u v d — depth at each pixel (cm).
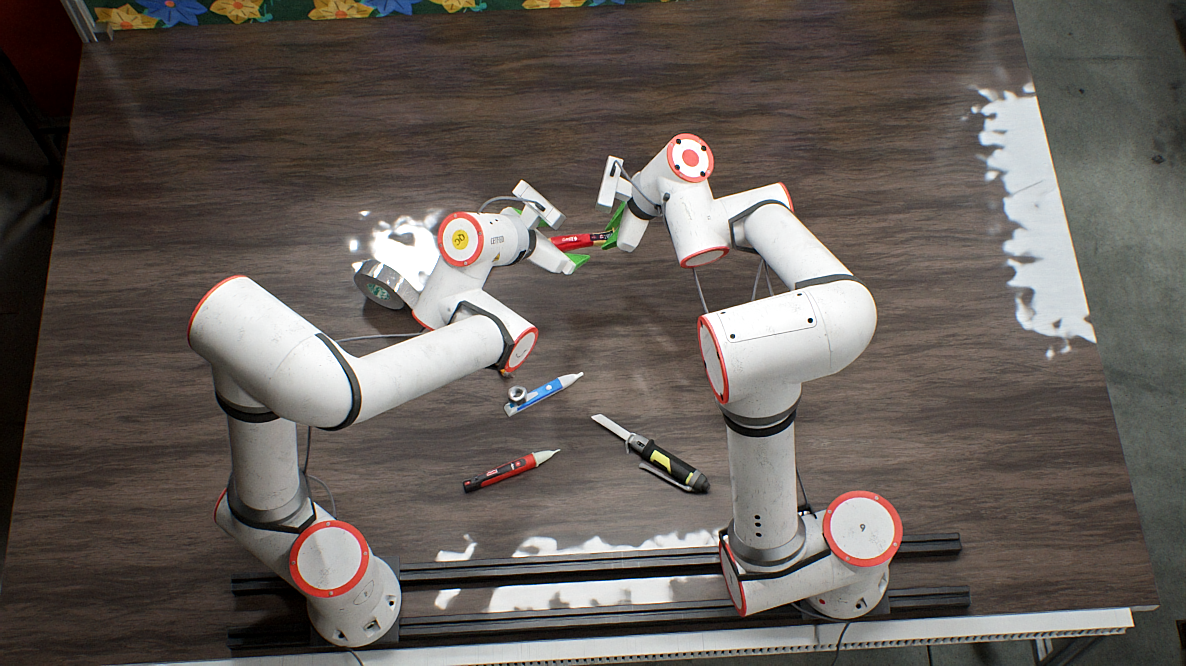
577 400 232.5
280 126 259.1
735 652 215.3
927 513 222.5
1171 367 315.4
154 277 244.4
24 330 323.4
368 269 233.2
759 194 204.7
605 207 214.6
